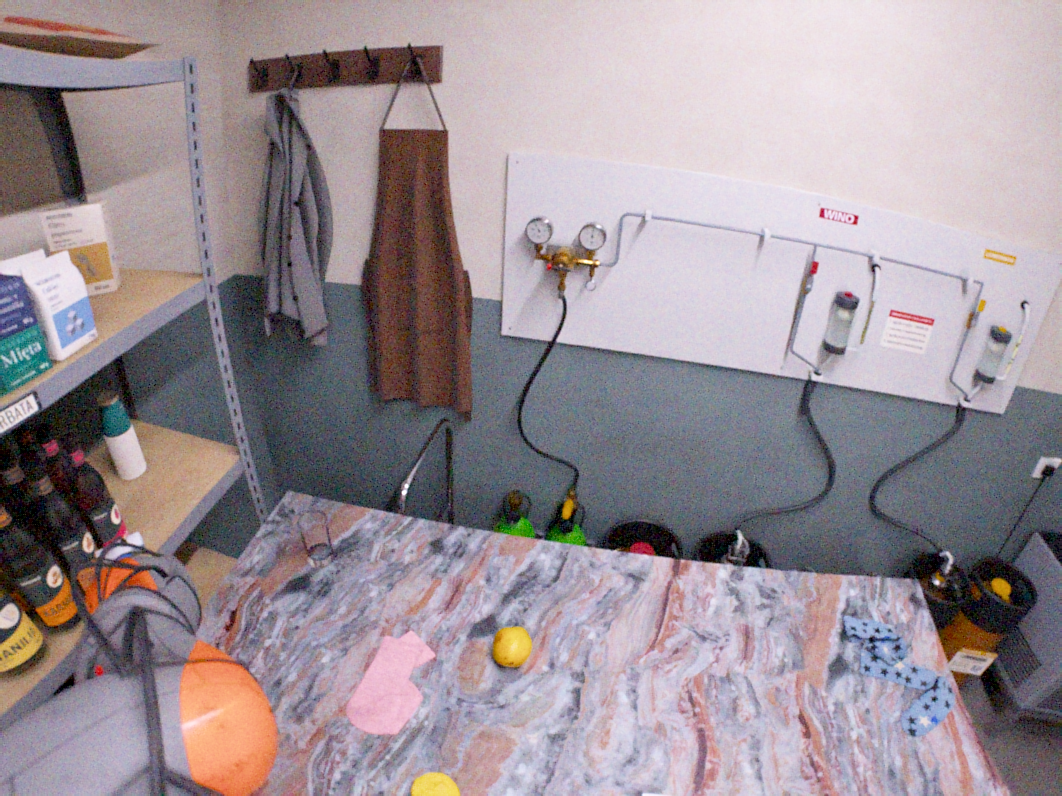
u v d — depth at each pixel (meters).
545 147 1.434
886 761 0.831
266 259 1.548
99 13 1.019
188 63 0.854
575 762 0.867
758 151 1.333
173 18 1.206
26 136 0.929
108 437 1.108
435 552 1.281
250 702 0.388
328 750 0.837
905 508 1.747
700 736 0.911
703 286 1.520
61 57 0.632
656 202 1.436
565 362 1.729
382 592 1.166
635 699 0.983
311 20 1.342
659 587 1.227
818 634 1.107
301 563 1.209
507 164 1.474
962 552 1.790
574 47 1.292
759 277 1.476
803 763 0.846
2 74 0.577
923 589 1.558
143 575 0.637
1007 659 1.617
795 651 1.071
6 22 0.690
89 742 0.298
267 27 1.364
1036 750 1.584
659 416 1.758
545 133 1.416
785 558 1.941
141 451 1.268
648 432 1.793
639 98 1.328
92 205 0.911
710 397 1.694
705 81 1.274
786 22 1.154
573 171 1.437
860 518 1.801
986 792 0.777
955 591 1.486
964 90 1.121
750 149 1.335
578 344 1.675
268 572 1.172
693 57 1.250
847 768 0.827
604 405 1.775
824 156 1.299
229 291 1.779
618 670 1.039
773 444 1.729
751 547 1.777
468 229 1.583
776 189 1.355
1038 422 1.490
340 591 1.155
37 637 0.734
